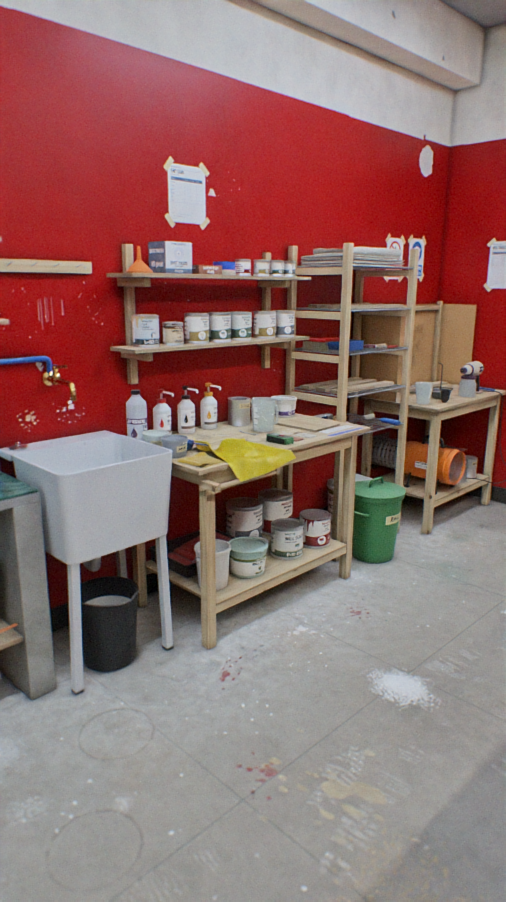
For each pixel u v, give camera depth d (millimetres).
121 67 2506
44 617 2269
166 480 2412
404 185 3987
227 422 3204
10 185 2288
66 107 2380
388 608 2983
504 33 3913
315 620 2871
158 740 2107
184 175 2807
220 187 2963
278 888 1592
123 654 2477
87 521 2201
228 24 2826
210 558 2534
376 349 3471
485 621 2873
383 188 3841
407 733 2149
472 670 2505
